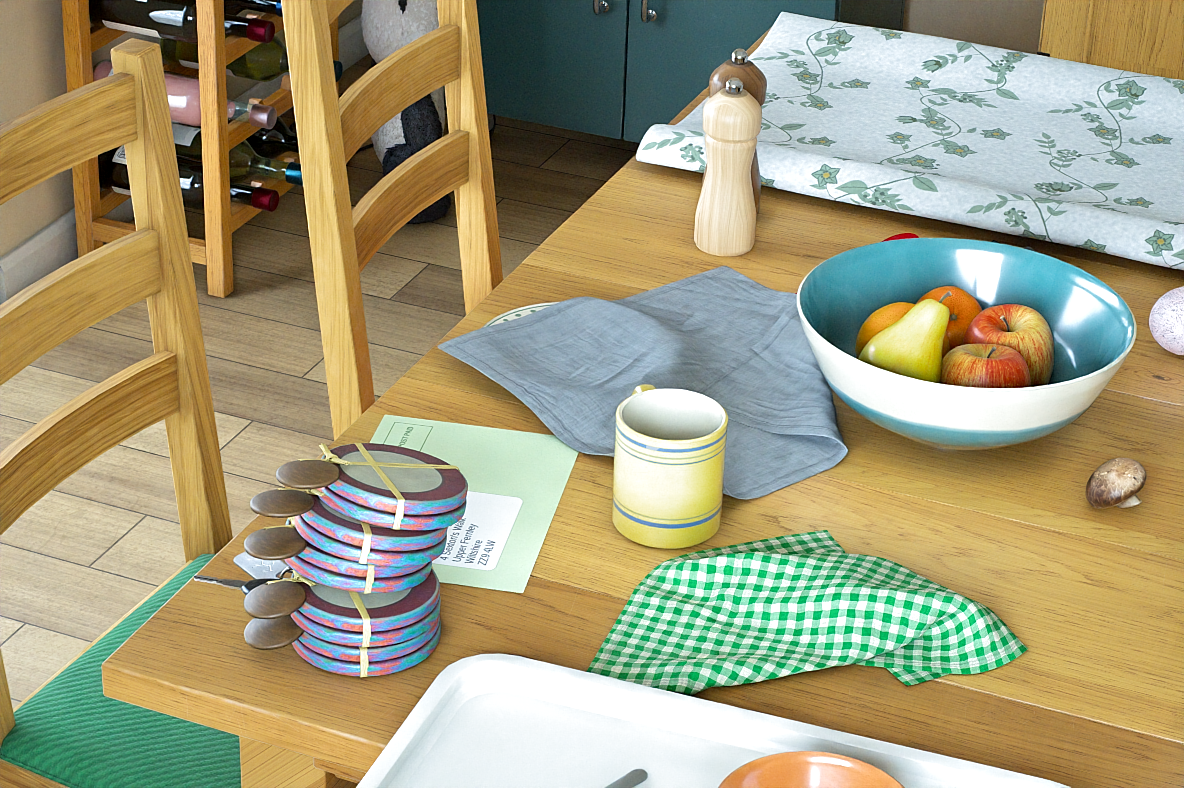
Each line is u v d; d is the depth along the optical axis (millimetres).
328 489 1724
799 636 1788
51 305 2191
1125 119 2632
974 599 1848
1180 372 2169
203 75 3724
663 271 2304
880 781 1556
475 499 1942
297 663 1748
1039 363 2053
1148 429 2079
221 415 3574
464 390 2097
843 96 2662
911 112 2630
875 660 1772
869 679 1756
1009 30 4410
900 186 2407
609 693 1684
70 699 2205
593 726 1674
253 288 3924
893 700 1735
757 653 1768
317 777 1826
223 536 2431
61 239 3937
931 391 1936
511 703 1693
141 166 2260
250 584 1751
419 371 2122
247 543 1717
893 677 1759
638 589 1837
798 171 2436
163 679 1726
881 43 2755
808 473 1996
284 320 3834
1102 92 2668
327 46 2456
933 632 1800
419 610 1728
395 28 3989
